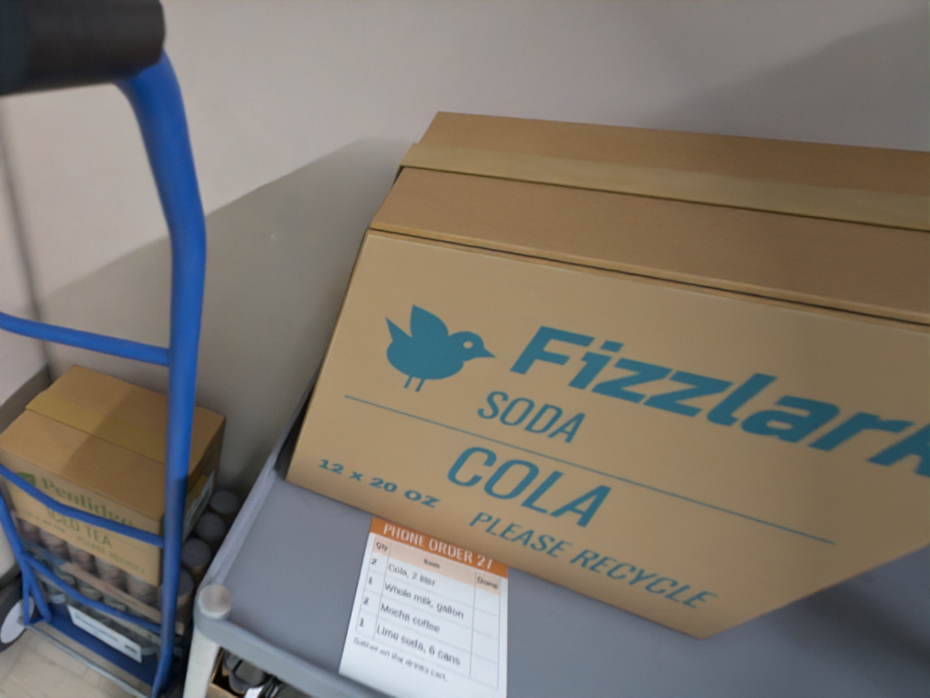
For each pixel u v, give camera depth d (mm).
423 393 325
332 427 383
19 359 930
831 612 351
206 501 886
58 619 1260
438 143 347
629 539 319
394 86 443
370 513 427
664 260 229
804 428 235
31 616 1232
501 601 369
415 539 407
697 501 282
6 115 670
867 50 313
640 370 254
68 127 635
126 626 1017
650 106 375
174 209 286
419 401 330
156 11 189
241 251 628
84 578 947
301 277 610
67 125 634
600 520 321
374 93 454
